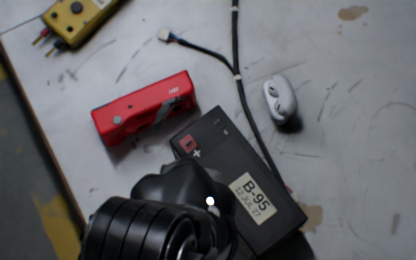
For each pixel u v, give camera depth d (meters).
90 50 0.935
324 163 0.899
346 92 0.919
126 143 0.907
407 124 0.909
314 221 0.883
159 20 0.943
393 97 0.917
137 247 0.499
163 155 0.903
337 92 0.919
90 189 0.895
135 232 0.503
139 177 0.897
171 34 0.934
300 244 0.877
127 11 0.946
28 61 0.932
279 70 0.926
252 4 0.946
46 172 1.714
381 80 0.922
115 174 0.898
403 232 0.879
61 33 0.916
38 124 0.913
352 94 0.918
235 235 0.652
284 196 0.795
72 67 0.930
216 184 0.663
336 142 0.904
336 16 0.941
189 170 0.649
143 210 0.517
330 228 0.881
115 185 0.895
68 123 0.913
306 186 0.893
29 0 0.951
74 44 0.921
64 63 0.931
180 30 0.939
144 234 0.502
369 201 0.888
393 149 0.902
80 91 0.923
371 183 0.893
